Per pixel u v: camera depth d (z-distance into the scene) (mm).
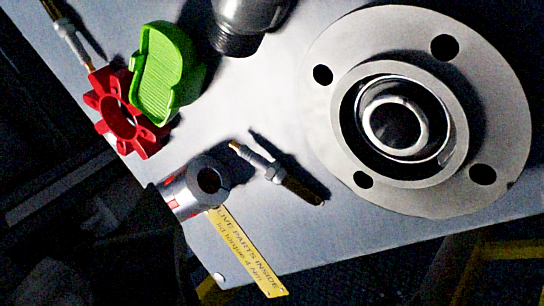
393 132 262
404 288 1604
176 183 375
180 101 340
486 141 228
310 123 280
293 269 408
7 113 1793
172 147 418
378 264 1615
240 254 439
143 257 114
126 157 466
